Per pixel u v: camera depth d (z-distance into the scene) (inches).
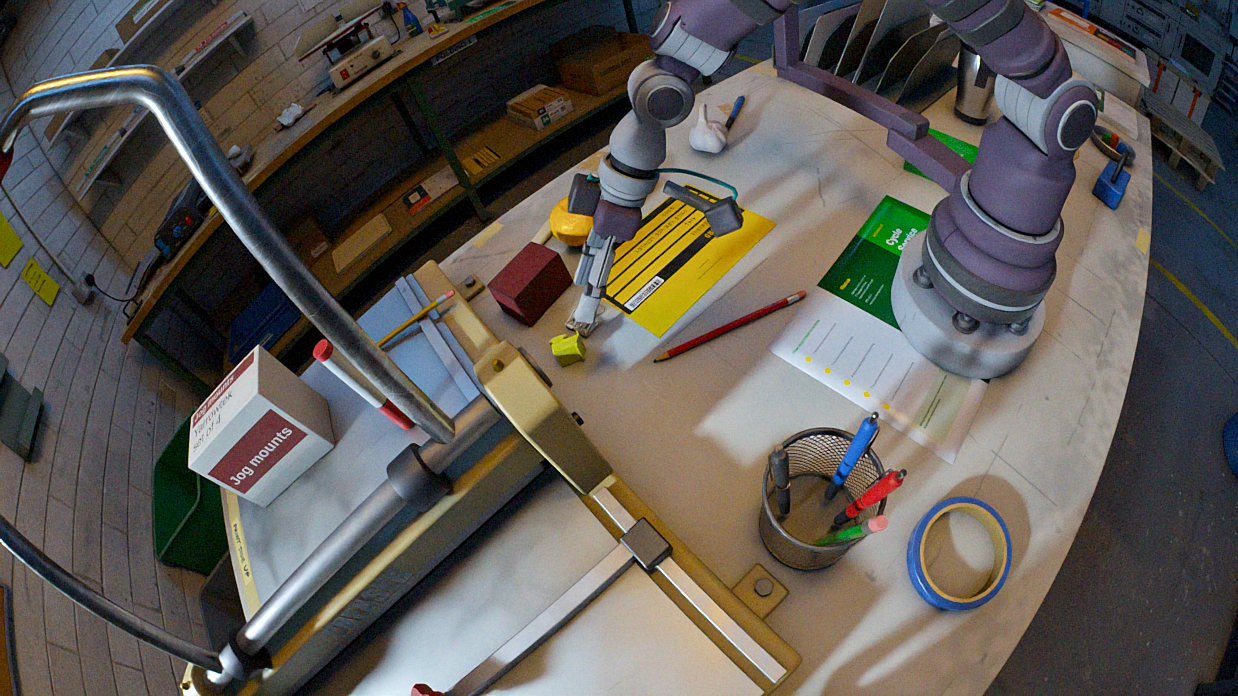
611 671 11.09
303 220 65.64
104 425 28.46
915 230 19.69
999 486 13.16
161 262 43.06
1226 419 32.82
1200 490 30.65
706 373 17.64
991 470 13.52
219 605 33.72
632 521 13.18
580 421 12.75
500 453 11.85
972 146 20.94
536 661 11.47
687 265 20.67
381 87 50.08
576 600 11.74
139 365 41.38
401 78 52.25
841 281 18.81
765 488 11.15
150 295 37.30
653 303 19.84
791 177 22.94
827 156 23.55
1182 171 60.05
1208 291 43.48
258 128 56.16
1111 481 36.55
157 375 45.68
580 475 13.36
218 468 12.87
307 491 15.79
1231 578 22.23
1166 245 50.53
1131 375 41.88
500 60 84.27
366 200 78.21
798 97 27.60
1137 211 18.11
